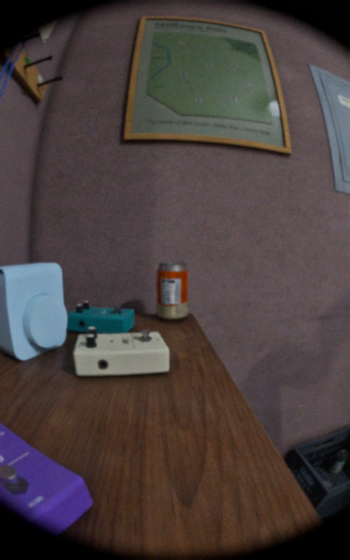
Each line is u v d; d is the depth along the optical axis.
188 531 0.092
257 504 0.111
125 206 0.669
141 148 0.653
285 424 0.803
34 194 0.638
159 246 0.689
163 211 0.679
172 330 0.505
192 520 0.102
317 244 0.730
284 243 0.719
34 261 0.661
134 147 0.651
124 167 0.655
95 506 0.108
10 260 0.543
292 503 0.104
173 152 0.662
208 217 0.692
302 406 0.799
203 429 0.207
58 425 0.194
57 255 0.666
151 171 0.664
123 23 0.572
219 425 0.212
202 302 0.716
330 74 0.659
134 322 0.518
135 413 0.231
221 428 0.208
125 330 0.456
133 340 0.342
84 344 0.317
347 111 0.683
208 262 0.705
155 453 0.173
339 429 0.849
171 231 0.687
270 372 0.764
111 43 0.586
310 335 0.763
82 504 0.097
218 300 0.720
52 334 0.356
